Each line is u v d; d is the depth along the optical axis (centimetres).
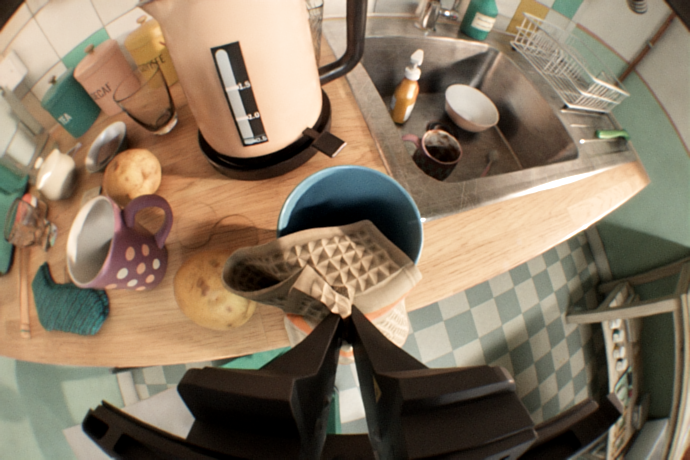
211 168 27.2
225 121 19.4
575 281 121.4
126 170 19.3
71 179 22.9
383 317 14.1
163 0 8.6
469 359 103.7
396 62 47.2
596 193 32.0
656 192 69.1
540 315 112.8
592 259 128.3
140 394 80.7
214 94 16.6
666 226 64.1
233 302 16.8
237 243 24.4
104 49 19.5
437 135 43.4
